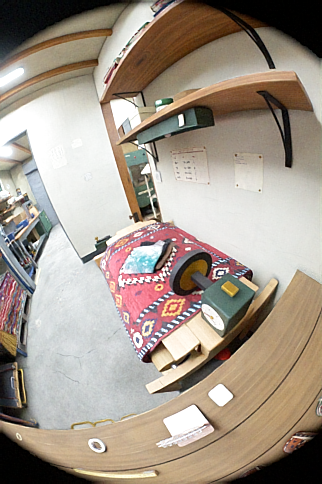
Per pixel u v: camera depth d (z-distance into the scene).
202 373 0.768
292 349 0.212
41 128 1.055
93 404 0.608
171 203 1.078
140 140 0.617
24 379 0.641
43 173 1.357
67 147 1.381
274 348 0.240
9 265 1.429
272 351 0.236
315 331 0.210
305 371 0.144
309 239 0.335
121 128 0.691
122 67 0.312
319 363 0.133
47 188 1.470
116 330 1.193
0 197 2.045
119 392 0.716
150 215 2.945
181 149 0.695
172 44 0.184
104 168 1.769
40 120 0.985
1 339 0.650
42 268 2.370
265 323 0.305
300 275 0.373
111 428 0.145
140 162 2.266
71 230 1.882
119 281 0.645
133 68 0.341
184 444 0.096
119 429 0.145
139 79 0.462
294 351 0.205
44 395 0.569
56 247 2.998
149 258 0.628
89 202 1.867
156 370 0.852
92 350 1.035
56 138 1.242
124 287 0.599
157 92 0.552
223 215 0.685
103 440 0.108
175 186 0.926
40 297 1.698
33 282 1.894
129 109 2.234
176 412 0.183
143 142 0.605
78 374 0.830
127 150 2.141
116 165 1.834
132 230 0.952
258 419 0.107
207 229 0.850
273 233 0.473
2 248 1.329
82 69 0.749
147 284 0.554
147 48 0.202
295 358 0.189
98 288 1.685
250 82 0.119
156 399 0.657
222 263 0.568
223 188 0.604
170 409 0.191
